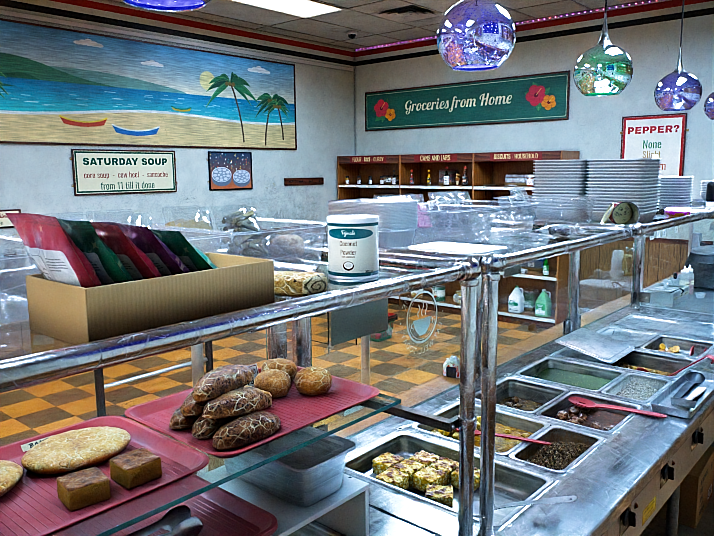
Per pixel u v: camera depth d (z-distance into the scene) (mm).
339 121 8886
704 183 4806
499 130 7694
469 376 1352
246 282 957
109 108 6388
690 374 2606
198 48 7105
